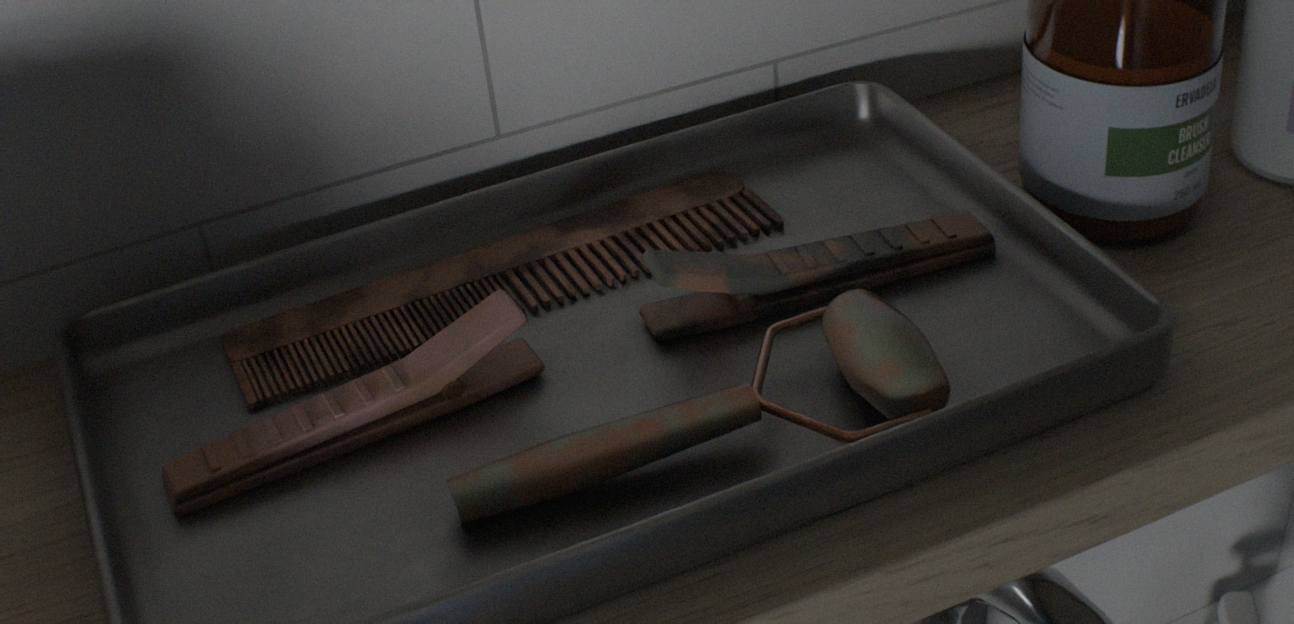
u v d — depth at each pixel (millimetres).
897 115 515
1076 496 384
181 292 463
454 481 386
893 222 486
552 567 353
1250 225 473
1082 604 496
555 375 438
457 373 422
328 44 460
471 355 421
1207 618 833
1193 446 394
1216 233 471
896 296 453
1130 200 456
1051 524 386
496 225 497
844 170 514
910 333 401
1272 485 788
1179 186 456
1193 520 774
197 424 435
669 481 397
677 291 466
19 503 419
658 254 440
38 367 473
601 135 515
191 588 380
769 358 435
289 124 469
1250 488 781
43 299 466
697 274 435
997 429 391
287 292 478
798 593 366
